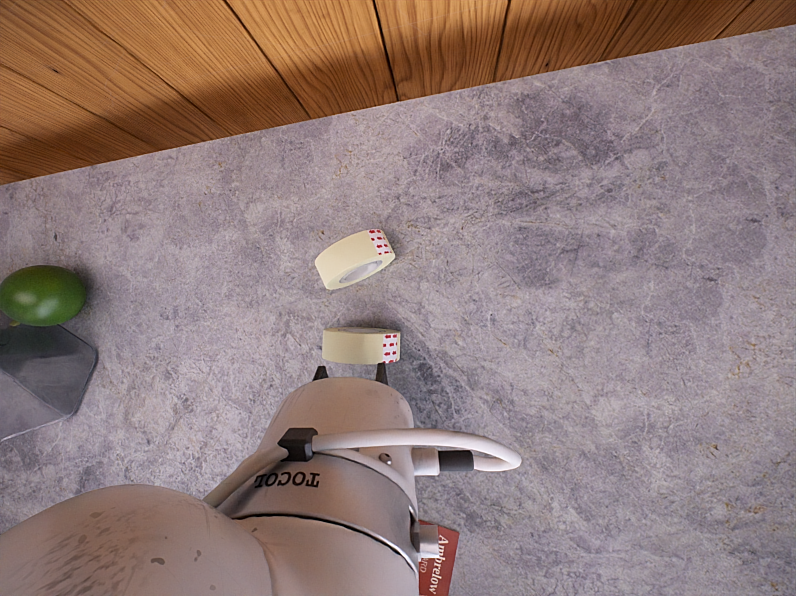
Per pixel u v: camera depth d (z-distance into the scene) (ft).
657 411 0.701
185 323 0.945
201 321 0.935
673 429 0.693
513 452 0.422
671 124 0.721
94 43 0.833
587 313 0.737
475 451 0.771
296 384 0.868
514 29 0.912
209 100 1.087
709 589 0.667
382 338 0.670
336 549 0.283
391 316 0.826
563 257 0.753
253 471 0.333
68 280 0.933
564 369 0.741
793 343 0.658
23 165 1.370
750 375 0.670
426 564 0.778
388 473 0.373
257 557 0.226
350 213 0.861
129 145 1.301
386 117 0.854
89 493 0.205
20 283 0.857
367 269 0.794
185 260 0.956
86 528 0.172
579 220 0.750
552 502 0.733
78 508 0.186
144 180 0.999
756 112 0.690
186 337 0.943
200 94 1.055
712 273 0.693
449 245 0.806
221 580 0.186
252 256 0.912
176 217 0.969
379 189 0.848
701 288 0.695
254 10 0.788
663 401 0.700
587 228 0.746
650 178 0.725
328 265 0.685
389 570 0.296
